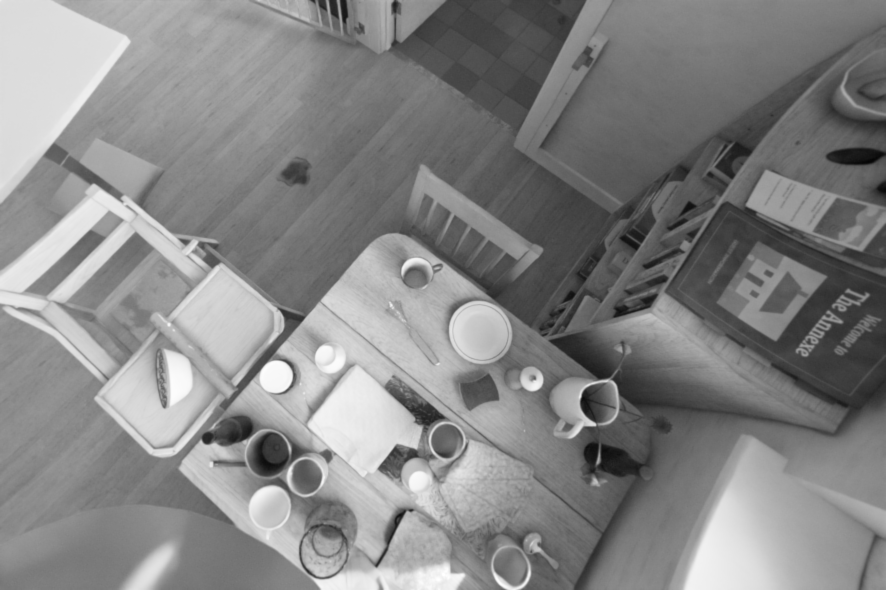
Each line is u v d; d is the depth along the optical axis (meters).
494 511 1.071
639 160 1.744
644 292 1.103
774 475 0.873
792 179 0.977
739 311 0.881
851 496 0.800
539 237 2.073
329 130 2.219
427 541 1.058
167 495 1.772
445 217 2.098
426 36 2.372
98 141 2.188
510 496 1.089
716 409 1.049
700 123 1.441
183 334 1.213
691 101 1.402
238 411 1.159
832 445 0.854
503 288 1.368
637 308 1.108
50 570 0.215
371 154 2.185
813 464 0.852
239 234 2.070
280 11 2.341
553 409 1.135
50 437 1.830
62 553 0.221
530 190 2.137
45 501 1.773
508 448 1.138
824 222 0.943
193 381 1.180
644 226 1.495
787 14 1.125
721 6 1.167
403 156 2.183
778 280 0.898
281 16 2.404
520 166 2.171
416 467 1.067
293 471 1.075
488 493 1.082
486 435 1.146
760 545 0.845
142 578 0.207
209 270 1.274
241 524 1.111
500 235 1.182
